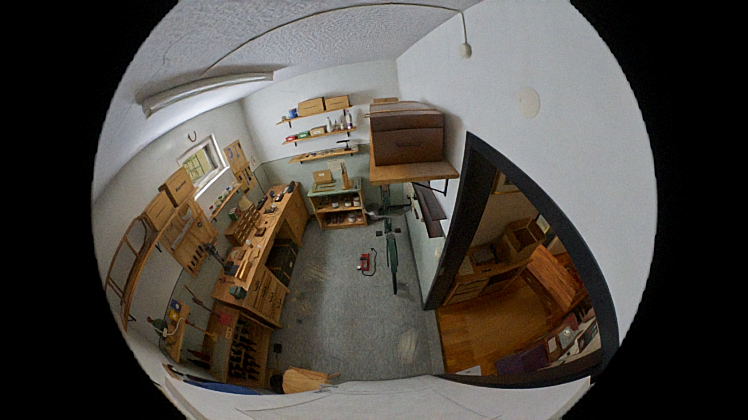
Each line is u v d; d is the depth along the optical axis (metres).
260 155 2.570
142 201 0.526
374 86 2.028
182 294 0.844
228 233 1.694
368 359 1.471
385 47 1.072
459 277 1.435
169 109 0.407
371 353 1.529
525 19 0.112
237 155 1.988
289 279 2.373
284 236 2.734
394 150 0.851
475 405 0.191
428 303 1.697
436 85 0.829
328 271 2.480
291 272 2.476
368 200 3.257
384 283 2.253
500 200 1.272
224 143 1.737
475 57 0.398
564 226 0.213
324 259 2.659
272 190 2.853
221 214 1.704
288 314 1.938
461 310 1.775
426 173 0.809
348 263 2.567
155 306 0.425
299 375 1.002
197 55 0.203
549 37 0.090
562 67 0.111
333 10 0.329
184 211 1.092
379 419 0.241
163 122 0.486
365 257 2.422
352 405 0.393
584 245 0.151
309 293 2.202
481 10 0.222
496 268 1.412
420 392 0.535
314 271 2.492
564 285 1.182
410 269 2.373
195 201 1.257
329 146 2.575
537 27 0.099
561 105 0.166
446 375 1.050
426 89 1.015
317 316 1.929
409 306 1.951
